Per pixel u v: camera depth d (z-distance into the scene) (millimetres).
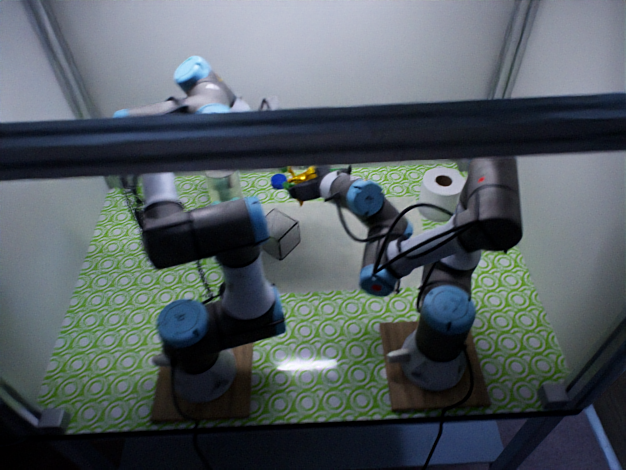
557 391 932
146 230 673
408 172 1404
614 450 1554
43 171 456
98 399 989
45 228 1056
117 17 1074
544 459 1543
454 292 867
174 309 862
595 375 833
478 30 1126
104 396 992
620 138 454
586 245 910
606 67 824
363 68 1187
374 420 950
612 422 1611
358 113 452
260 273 798
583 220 916
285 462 1344
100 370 1030
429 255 770
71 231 1169
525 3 1043
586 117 436
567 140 455
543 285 1089
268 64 1170
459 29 1122
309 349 1046
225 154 458
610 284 842
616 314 829
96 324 1105
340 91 1232
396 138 442
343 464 1336
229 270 760
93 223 1289
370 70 1192
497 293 1124
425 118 443
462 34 1132
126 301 1143
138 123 453
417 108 454
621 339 754
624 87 780
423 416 945
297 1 1062
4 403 832
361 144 457
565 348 1006
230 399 965
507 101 456
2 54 935
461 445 1358
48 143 437
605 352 798
